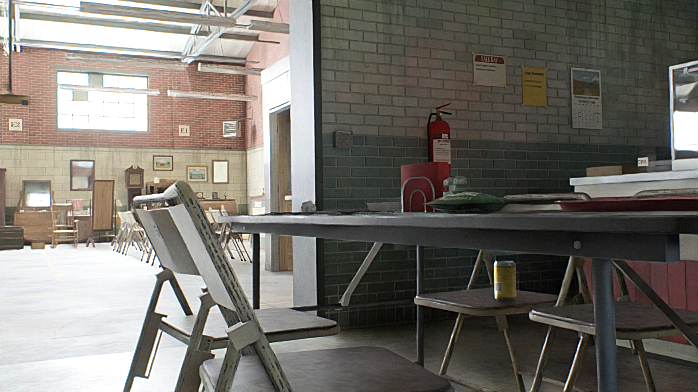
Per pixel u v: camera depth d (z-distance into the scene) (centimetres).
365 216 130.2
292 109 457.9
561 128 512.2
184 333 166.0
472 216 99.2
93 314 516.8
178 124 1960.9
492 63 485.4
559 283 506.8
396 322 446.4
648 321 169.5
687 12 576.5
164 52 1944.4
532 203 498.0
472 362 333.5
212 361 132.0
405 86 454.9
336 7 434.5
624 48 543.3
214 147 2014.5
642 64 551.3
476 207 129.5
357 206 436.1
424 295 228.2
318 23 427.6
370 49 443.7
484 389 218.6
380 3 448.5
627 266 122.0
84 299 610.2
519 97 495.9
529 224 87.8
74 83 1867.8
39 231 1745.2
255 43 1962.5
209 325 174.4
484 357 344.3
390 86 449.2
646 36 554.3
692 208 111.1
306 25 434.7
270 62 1844.2
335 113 431.9
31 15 1683.5
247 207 2038.5
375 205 228.2
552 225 84.0
